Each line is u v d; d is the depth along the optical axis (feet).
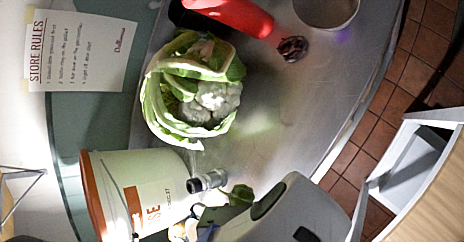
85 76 1.329
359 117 2.474
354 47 0.709
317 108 0.867
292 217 0.331
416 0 1.818
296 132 0.952
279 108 1.010
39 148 1.265
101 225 0.939
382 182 2.291
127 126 1.938
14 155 1.057
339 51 0.761
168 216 1.404
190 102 0.851
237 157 1.234
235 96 0.931
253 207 0.396
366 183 2.576
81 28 1.081
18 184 1.167
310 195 0.346
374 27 0.625
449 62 1.642
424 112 1.245
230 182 1.290
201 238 0.397
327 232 0.332
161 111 0.814
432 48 1.843
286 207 0.335
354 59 0.718
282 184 0.379
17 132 1.023
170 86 0.845
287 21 0.923
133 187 1.205
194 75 0.775
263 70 1.060
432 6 1.615
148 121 0.902
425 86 2.065
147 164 1.402
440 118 0.799
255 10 0.838
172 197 1.418
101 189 1.033
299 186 0.348
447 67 1.691
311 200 0.343
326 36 0.793
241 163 1.214
